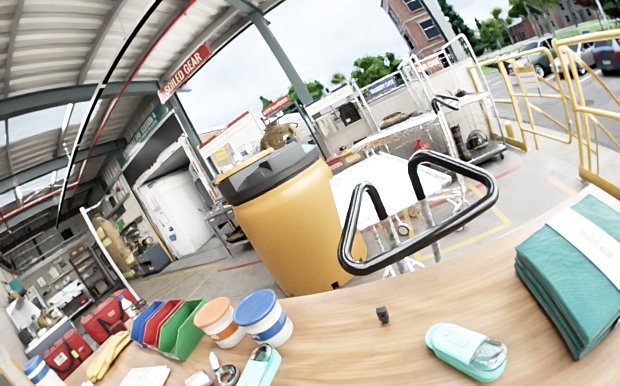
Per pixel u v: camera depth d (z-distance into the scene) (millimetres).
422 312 302
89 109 2346
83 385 363
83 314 5224
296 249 1672
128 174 5414
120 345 620
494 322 195
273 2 3235
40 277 4772
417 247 359
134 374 434
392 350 271
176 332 571
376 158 1196
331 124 3019
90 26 1689
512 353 136
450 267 346
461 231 1441
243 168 1713
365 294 425
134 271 2170
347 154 2747
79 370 530
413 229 1880
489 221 1299
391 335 298
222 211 3433
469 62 2122
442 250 1414
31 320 1627
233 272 3184
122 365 514
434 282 342
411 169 488
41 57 1436
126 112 4430
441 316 271
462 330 201
